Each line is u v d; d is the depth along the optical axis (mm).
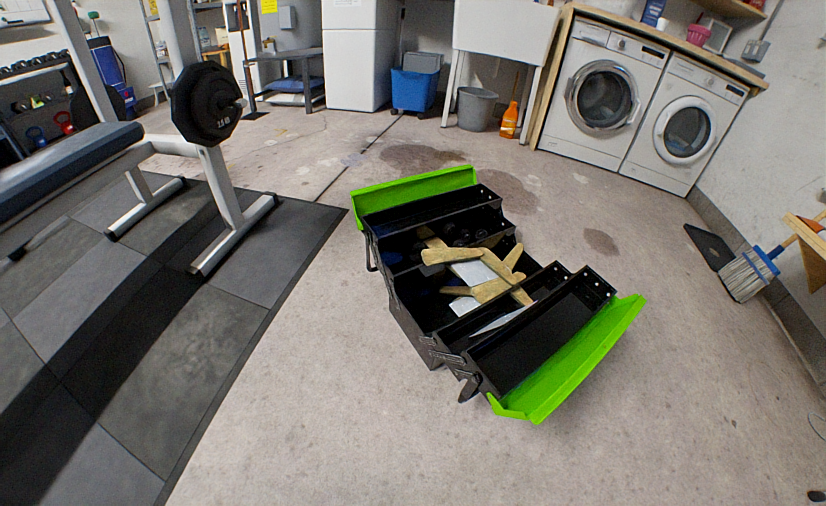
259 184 1135
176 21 406
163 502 332
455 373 488
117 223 813
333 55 1646
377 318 713
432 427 527
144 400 458
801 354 616
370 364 621
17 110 1044
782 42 725
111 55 1571
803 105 670
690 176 1404
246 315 668
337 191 1122
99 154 451
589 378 614
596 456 473
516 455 486
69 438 347
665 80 1125
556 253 954
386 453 482
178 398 482
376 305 742
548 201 1214
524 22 1192
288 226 935
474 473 461
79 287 630
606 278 881
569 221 1114
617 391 584
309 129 1633
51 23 1128
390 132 1643
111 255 750
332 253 867
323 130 1623
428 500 421
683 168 1393
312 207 1022
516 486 440
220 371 549
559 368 451
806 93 649
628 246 1033
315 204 1039
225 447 440
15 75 960
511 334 525
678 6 1133
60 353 469
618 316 506
